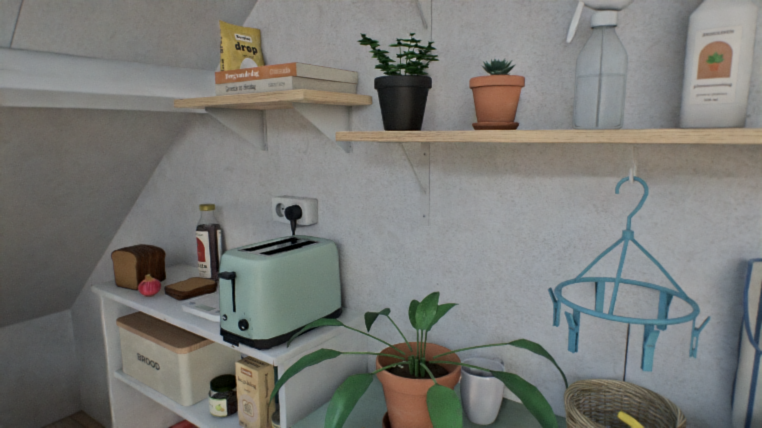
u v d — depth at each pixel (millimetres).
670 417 744
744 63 609
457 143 980
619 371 853
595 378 880
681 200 763
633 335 832
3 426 2113
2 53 994
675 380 803
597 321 864
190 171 1550
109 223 1815
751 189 709
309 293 1047
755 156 701
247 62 1194
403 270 1103
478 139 739
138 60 1221
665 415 757
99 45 1121
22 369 2151
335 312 1125
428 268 1062
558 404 928
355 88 1083
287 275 992
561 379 918
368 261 1161
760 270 689
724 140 559
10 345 2106
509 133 709
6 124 1172
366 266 1166
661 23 747
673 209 771
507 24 888
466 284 1011
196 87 1316
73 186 1513
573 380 904
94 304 2119
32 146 1278
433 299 895
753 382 677
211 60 1360
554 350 918
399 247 1101
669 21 741
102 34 1101
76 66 1099
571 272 880
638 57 771
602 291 808
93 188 1577
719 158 727
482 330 1003
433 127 1007
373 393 1008
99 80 1118
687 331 783
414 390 787
